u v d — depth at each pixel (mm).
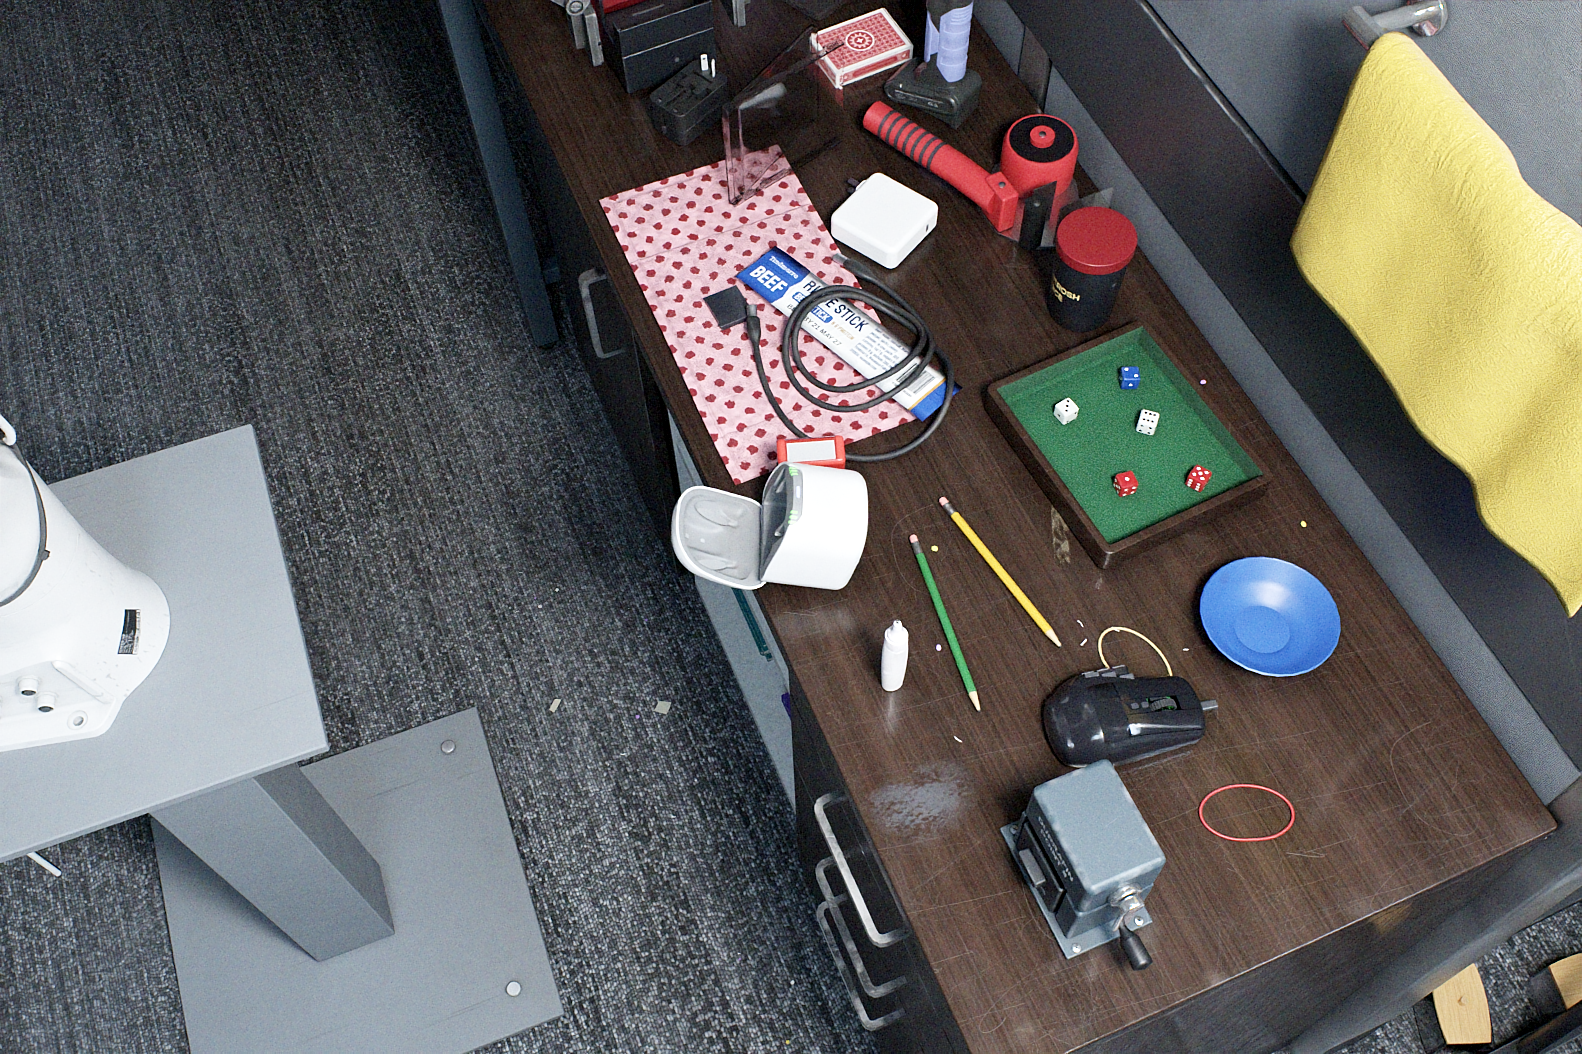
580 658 2098
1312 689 1186
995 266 1424
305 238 2524
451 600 2151
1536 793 1147
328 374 2372
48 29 2819
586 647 2107
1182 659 1201
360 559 2190
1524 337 878
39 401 2353
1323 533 1261
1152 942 1082
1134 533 1257
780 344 1373
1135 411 1324
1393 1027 1817
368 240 2520
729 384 1350
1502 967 1851
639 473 2043
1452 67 959
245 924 1895
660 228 1451
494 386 2354
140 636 1189
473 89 1916
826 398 1340
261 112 2685
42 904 1924
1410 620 1216
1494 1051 1699
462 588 2161
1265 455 1304
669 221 1455
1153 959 1076
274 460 2286
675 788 1993
